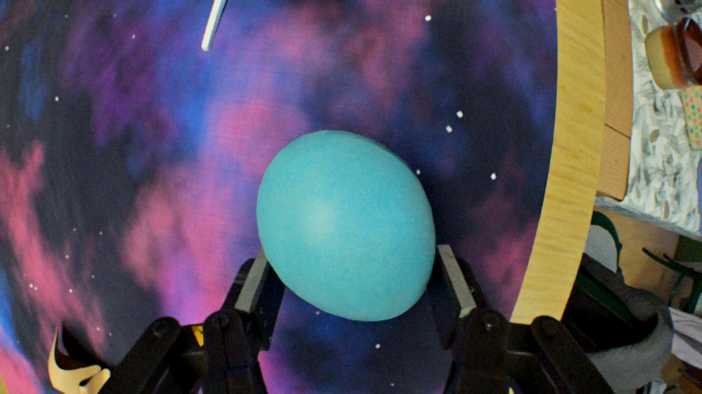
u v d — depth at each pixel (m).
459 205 0.239
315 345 0.255
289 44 0.220
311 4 0.215
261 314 0.084
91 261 0.243
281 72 0.223
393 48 0.221
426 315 0.253
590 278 0.420
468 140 0.232
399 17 0.217
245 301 0.081
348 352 0.257
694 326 0.670
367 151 0.081
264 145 0.231
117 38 0.212
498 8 0.215
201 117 0.226
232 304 0.085
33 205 0.233
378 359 0.258
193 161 0.231
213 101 0.225
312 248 0.073
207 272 0.245
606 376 0.273
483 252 0.245
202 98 0.224
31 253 0.242
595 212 0.645
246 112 0.227
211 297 0.248
